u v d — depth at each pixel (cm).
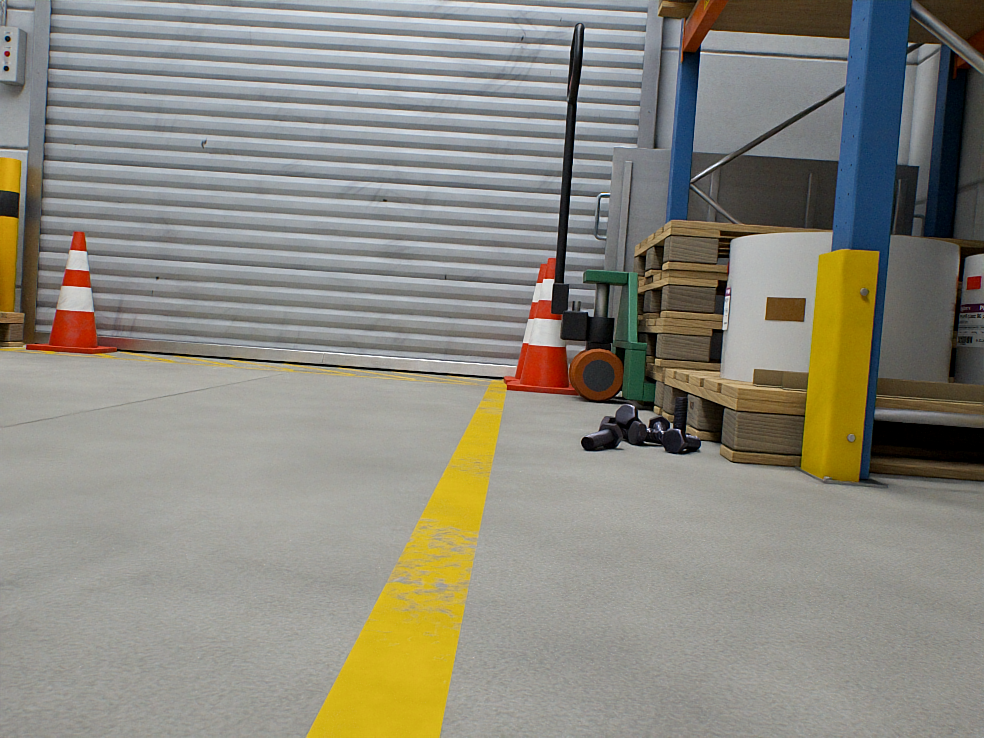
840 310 146.3
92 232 381.4
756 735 49.7
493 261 376.3
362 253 378.2
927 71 364.2
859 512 121.7
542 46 374.3
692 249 250.8
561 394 310.9
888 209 146.9
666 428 192.6
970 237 319.2
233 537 84.5
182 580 70.2
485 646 60.5
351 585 72.1
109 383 231.6
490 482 124.5
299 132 377.6
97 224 381.1
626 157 354.7
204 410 186.4
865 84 146.2
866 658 63.5
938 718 53.8
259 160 378.9
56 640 56.1
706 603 74.1
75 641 56.2
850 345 146.3
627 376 268.6
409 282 376.6
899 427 231.3
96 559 74.2
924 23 149.4
